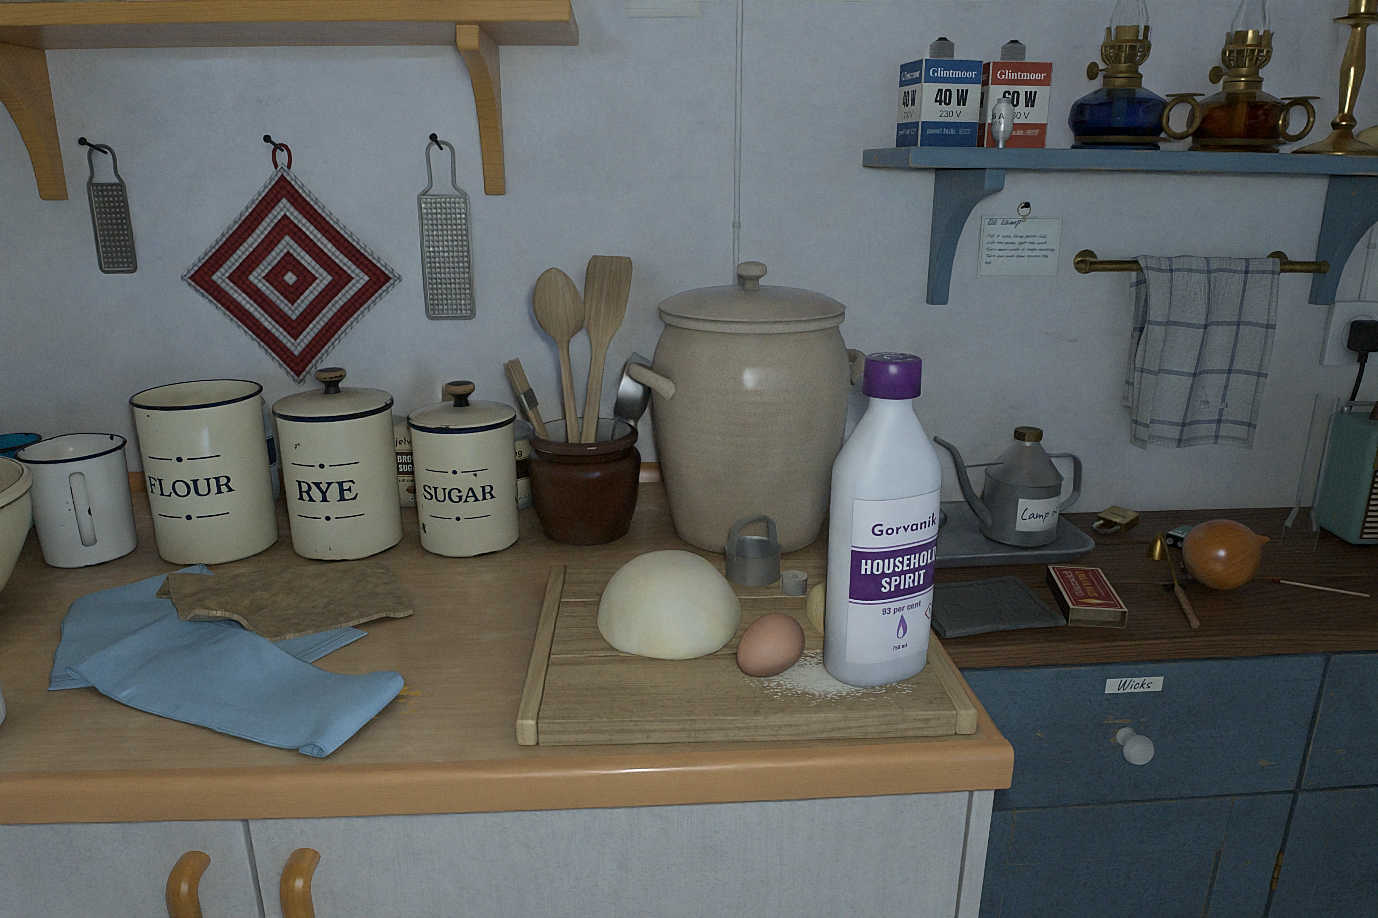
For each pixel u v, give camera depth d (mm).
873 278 1161
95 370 1127
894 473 635
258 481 957
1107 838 996
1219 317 1149
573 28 933
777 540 874
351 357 1144
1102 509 1275
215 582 868
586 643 749
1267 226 1176
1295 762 985
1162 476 1267
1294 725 970
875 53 1084
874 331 1181
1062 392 1222
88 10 844
